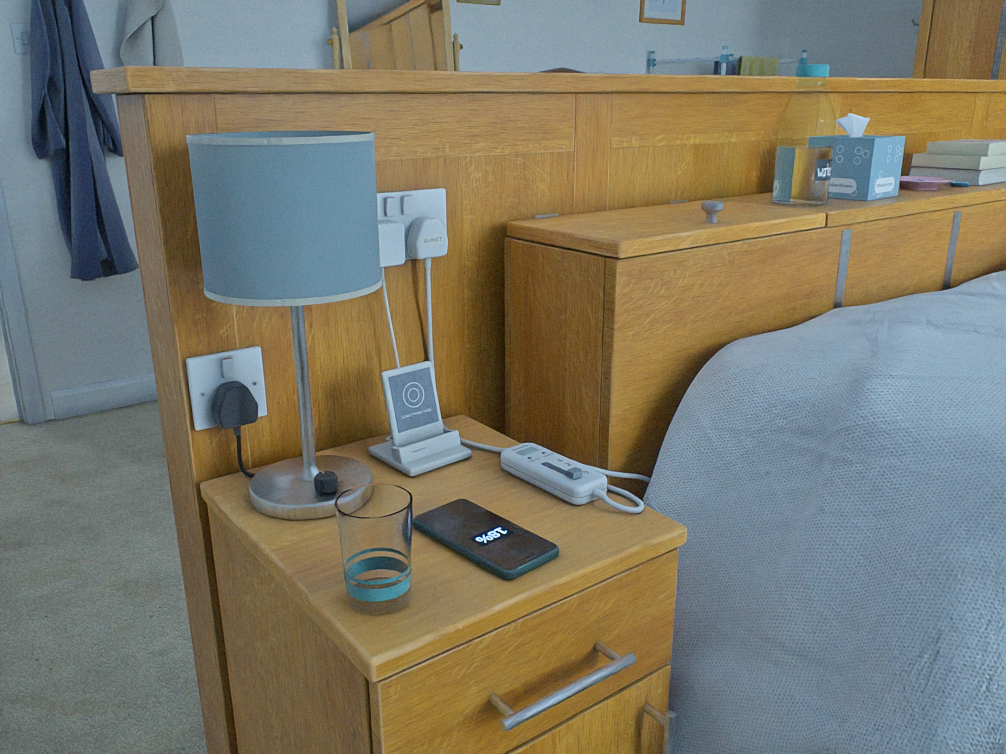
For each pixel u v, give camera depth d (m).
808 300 1.228
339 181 0.774
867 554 0.838
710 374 1.047
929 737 0.737
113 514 2.183
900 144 1.359
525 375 1.162
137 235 0.980
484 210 1.138
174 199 0.895
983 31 3.269
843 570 0.851
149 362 2.991
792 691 0.869
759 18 4.436
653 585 0.856
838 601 0.850
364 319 1.069
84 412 2.886
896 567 0.808
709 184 1.394
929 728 0.739
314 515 0.876
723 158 1.399
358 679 0.696
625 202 1.290
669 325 1.058
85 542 2.045
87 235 2.605
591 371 1.048
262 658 0.916
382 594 0.706
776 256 1.155
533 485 0.953
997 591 0.737
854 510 0.858
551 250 1.066
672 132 1.312
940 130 1.785
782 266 1.169
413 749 0.711
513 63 3.593
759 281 1.146
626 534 0.844
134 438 2.676
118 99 0.934
